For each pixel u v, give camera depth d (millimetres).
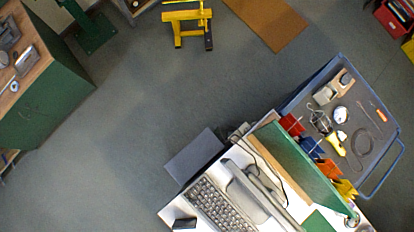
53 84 1529
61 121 2035
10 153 1820
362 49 2191
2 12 1345
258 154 1074
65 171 1969
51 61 1316
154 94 2085
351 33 2214
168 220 1032
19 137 1604
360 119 1216
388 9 2194
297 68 2142
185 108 2072
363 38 2211
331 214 1043
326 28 2213
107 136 2024
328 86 1157
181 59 2135
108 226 1907
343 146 1192
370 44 2204
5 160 1789
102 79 2099
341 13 2247
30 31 1320
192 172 1642
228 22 2197
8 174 1942
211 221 1016
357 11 2259
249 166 1061
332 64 1259
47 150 1992
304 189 1005
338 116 1204
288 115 815
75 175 1966
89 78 2029
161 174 1987
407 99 2125
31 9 1597
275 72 2132
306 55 2164
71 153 1994
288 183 1047
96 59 2126
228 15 2208
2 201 1897
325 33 2204
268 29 2184
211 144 1673
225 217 1023
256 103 2088
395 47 2211
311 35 2196
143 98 2079
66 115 2044
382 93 2127
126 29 2174
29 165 1964
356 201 1968
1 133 1386
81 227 1896
